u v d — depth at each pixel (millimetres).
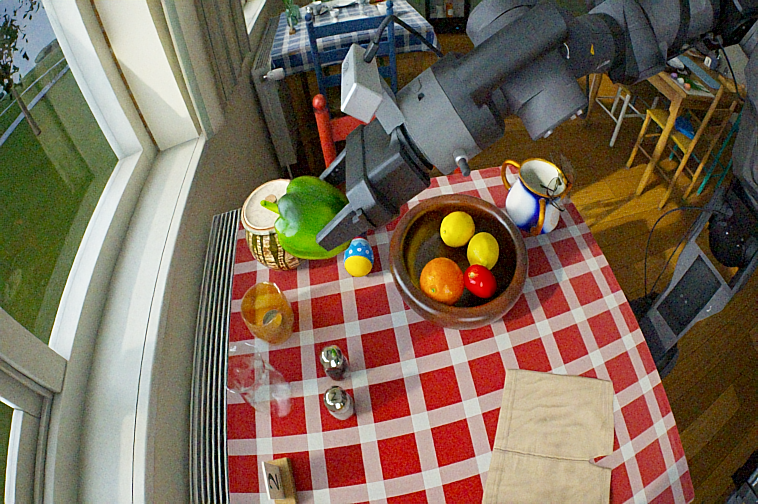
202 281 695
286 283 638
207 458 472
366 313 585
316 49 1289
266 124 1679
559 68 218
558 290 560
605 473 358
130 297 531
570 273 576
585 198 1660
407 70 2686
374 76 249
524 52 197
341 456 448
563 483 369
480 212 602
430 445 444
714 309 402
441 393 489
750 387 796
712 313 406
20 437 259
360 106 236
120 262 588
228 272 706
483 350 520
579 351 487
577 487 358
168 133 791
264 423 484
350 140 343
